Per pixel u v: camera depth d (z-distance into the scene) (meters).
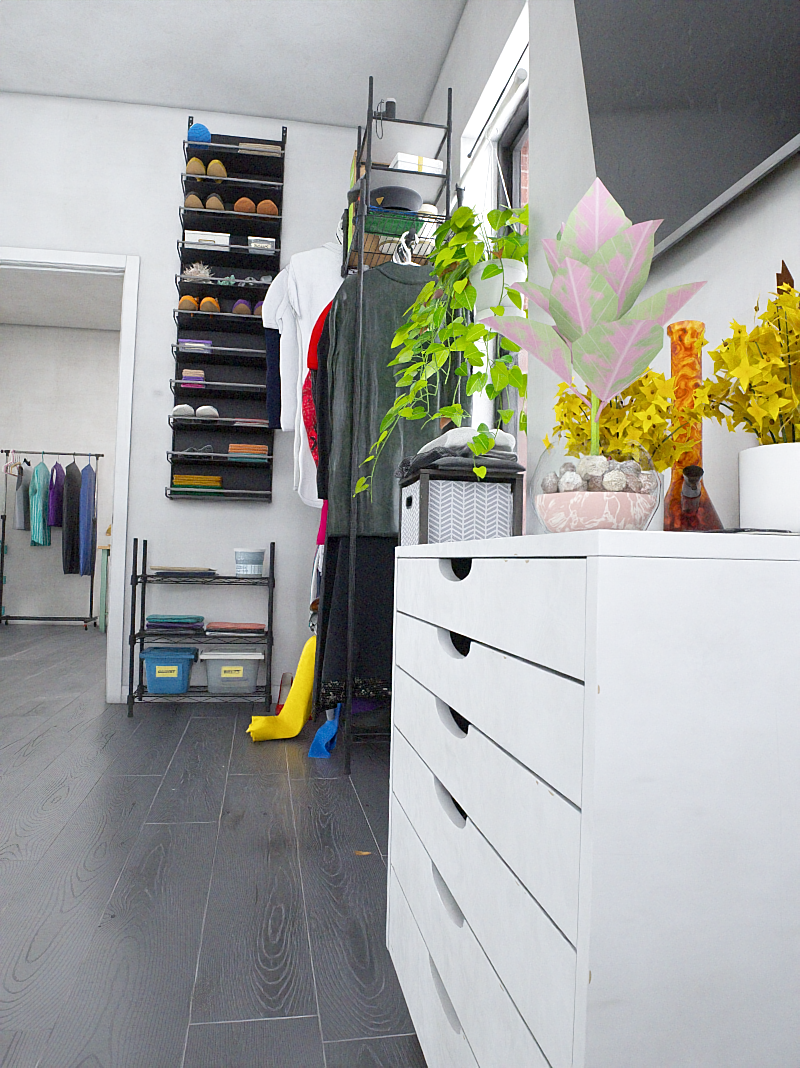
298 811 1.914
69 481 6.244
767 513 0.685
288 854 1.626
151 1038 0.963
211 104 3.363
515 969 0.526
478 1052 0.602
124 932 1.249
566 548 0.464
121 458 3.272
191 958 1.175
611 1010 0.411
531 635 0.522
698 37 1.016
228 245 3.216
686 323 1.019
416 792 0.880
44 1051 0.921
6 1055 0.906
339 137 3.535
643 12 1.144
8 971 1.103
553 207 1.793
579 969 0.420
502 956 0.555
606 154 1.316
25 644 5.178
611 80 1.269
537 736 0.504
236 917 1.323
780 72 0.868
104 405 6.848
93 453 6.813
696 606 0.430
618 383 0.684
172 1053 0.934
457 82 2.794
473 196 2.722
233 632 3.171
